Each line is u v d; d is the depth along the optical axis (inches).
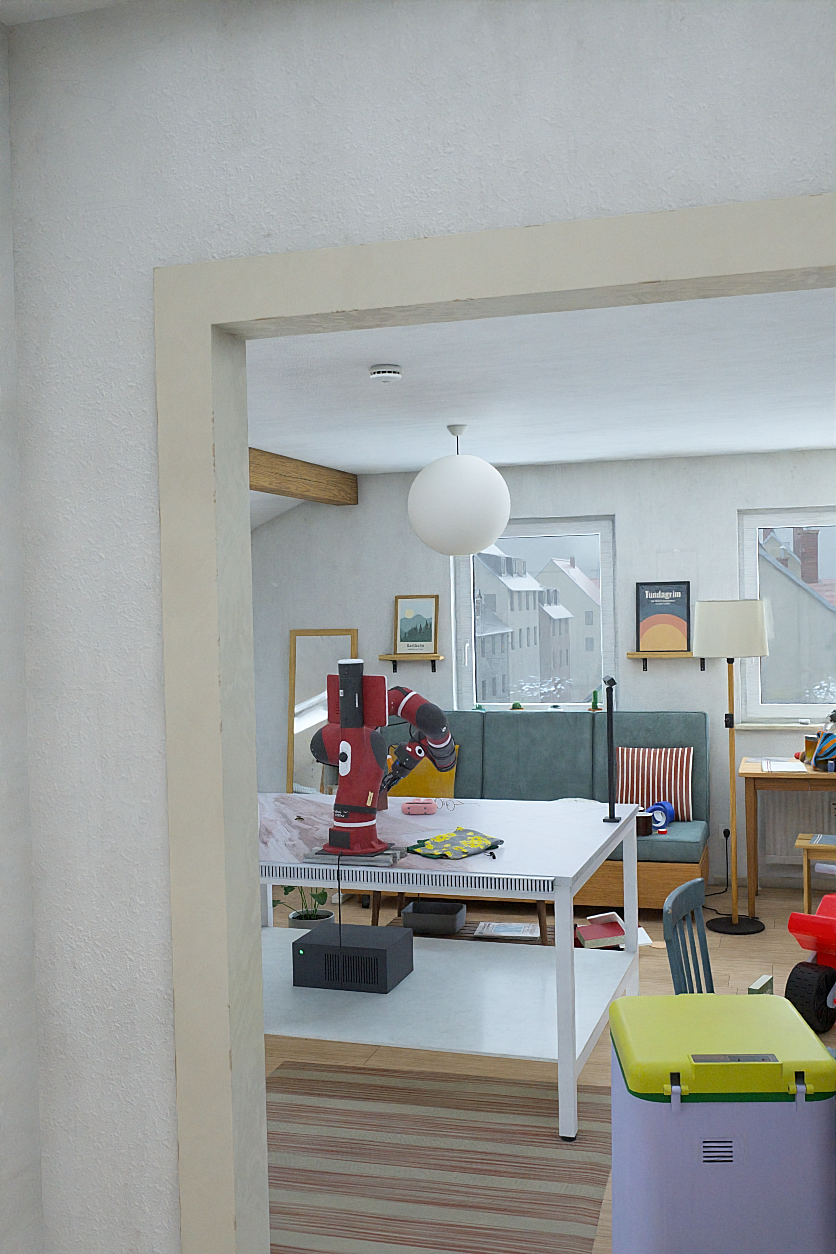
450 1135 148.77
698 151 52.95
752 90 52.25
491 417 205.30
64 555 62.43
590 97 54.22
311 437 225.17
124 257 61.02
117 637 61.67
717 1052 97.23
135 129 60.67
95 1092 62.72
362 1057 175.40
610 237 53.59
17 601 62.72
